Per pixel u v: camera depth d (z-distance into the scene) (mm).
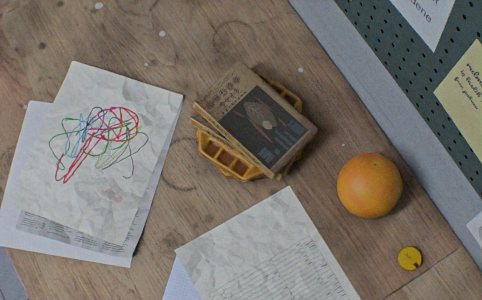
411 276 1057
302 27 1220
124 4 1240
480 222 954
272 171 1052
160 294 1048
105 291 1050
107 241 1077
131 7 1237
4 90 1177
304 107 1163
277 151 1064
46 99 1170
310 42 1209
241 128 1077
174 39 1212
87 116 1152
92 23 1225
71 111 1159
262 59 1197
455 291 1047
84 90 1174
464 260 1065
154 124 1149
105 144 1135
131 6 1238
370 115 1157
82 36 1216
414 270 1060
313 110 1161
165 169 1123
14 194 1105
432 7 765
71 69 1186
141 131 1144
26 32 1220
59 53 1203
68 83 1179
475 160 856
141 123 1149
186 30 1219
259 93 1099
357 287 1051
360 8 939
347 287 1051
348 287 1051
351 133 1145
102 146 1134
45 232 1081
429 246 1074
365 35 969
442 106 866
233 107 1089
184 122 1153
